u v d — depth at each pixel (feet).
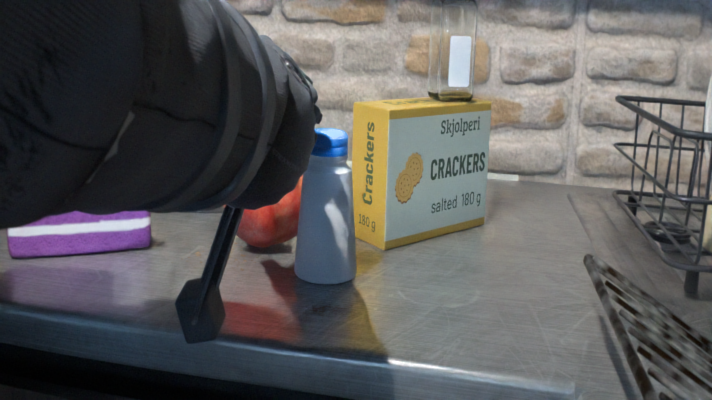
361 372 1.569
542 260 2.249
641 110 2.369
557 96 3.309
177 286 1.908
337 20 3.457
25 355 2.042
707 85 3.160
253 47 0.860
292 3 3.476
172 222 2.477
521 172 3.400
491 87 3.371
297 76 1.183
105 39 0.448
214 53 0.669
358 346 1.605
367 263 2.149
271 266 2.088
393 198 2.259
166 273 1.998
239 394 1.916
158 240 2.279
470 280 2.047
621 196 3.087
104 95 0.454
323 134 1.930
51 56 0.405
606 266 1.686
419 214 2.357
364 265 2.130
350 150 3.554
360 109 2.303
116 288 1.876
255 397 1.908
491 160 3.412
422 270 2.110
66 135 0.437
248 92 0.797
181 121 0.606
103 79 0.450
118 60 0.461
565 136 3.342
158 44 0.534
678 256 2.391
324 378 1.589
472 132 2.483
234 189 0.864
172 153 0.639
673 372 1.212
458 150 2.445
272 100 0.884
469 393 1.525
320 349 1.590
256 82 0.837
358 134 2.324
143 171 0.588
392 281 2.011
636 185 3.312
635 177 3.302
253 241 2.181
